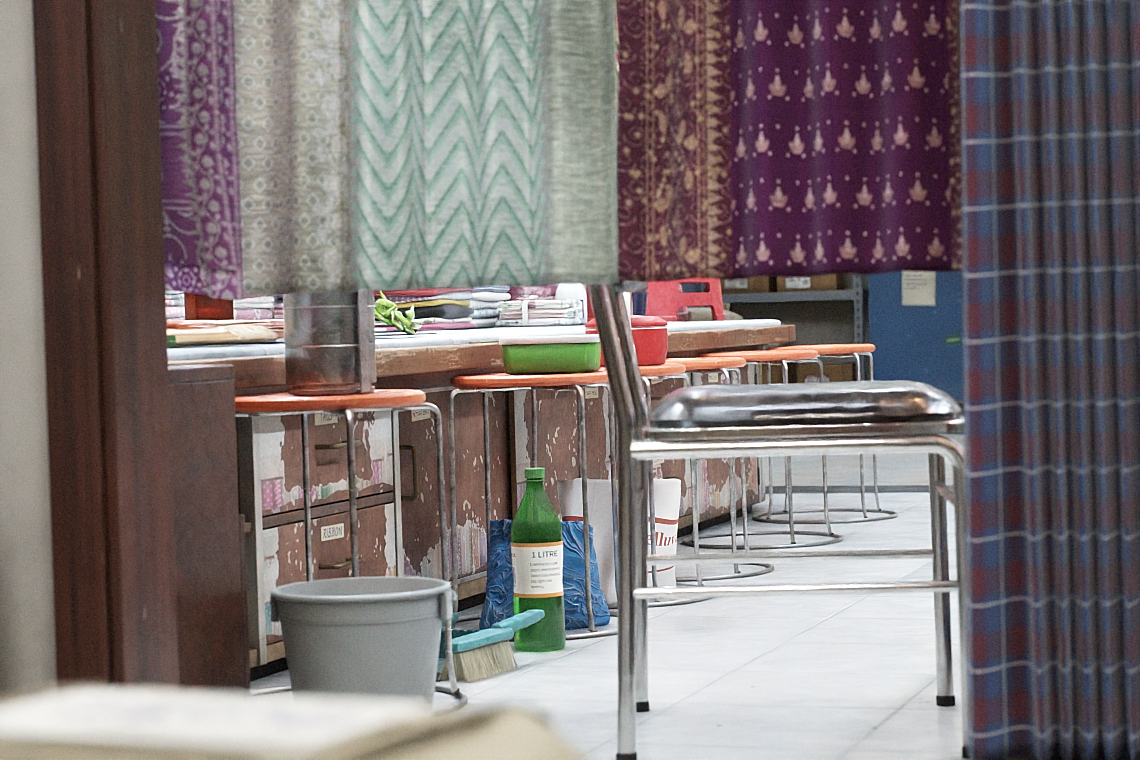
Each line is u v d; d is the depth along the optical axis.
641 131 2.748
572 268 2.766
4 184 2.660
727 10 2.732
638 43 2.749
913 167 2.631
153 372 2.705
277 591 3.044
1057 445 2.234
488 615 4.150
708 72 2.716
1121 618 2.275
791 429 2.865
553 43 2.767
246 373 3.382
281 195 2.904
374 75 2.842
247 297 5.661
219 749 0.887
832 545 5.461
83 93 2.612
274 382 3.464
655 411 2.955
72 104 2.616
